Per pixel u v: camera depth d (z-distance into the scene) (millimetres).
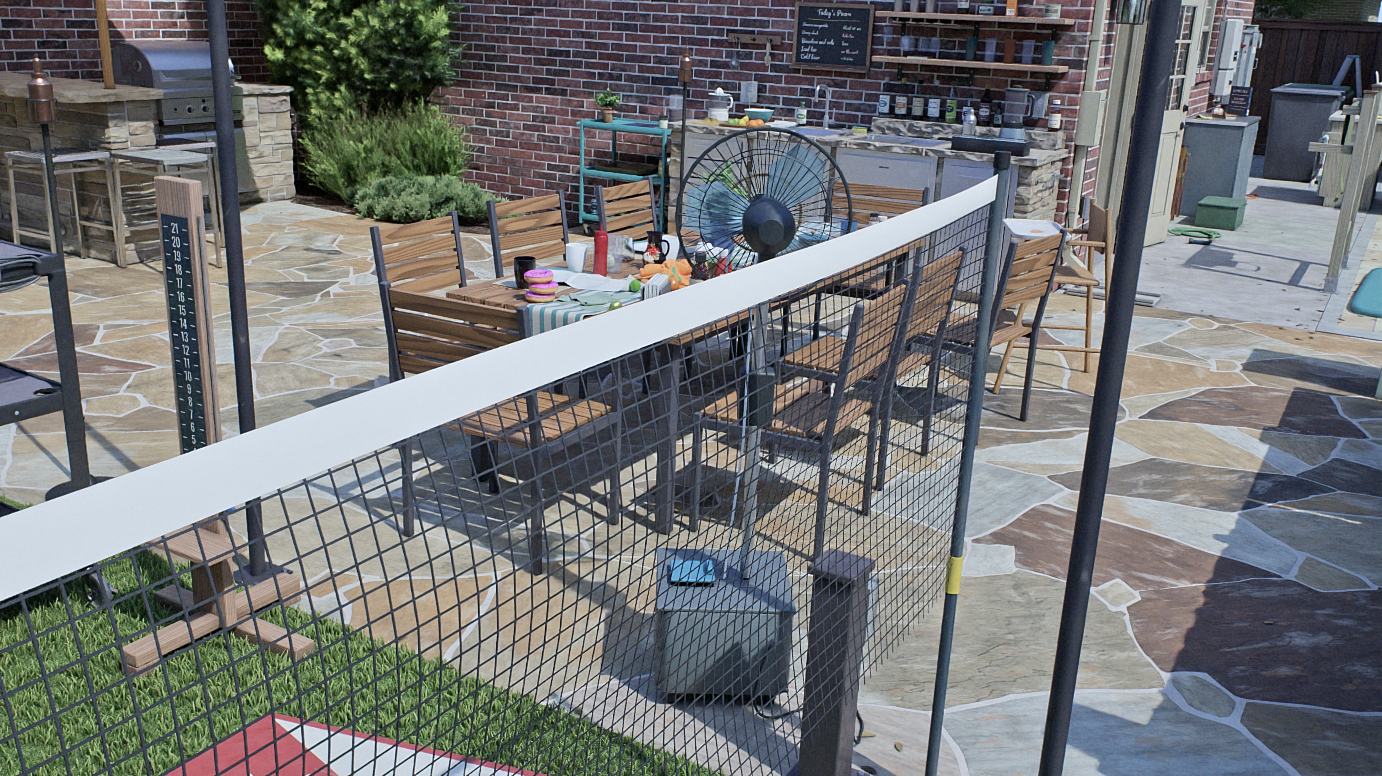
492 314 3680
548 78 9942
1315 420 5812
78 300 7040
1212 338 7230
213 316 6834
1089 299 6277
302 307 7091
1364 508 4774
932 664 3507
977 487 4823
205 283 3149
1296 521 4622
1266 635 3755
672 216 8857
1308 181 14456
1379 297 8290
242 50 10878
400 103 10116
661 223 9110
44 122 3990
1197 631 3762
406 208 9728
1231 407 5953
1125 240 2247
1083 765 3065
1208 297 8292
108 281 7505
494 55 10163
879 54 8476
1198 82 11722
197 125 9700
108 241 7944
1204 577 4126
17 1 9102
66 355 3383
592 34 9626
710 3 9037
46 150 4045
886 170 7916
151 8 10045
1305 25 16576
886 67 8473
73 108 7796
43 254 3335
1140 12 8027
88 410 5273
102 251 8012
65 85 7845
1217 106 13052
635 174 9221
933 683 3408
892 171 7897
